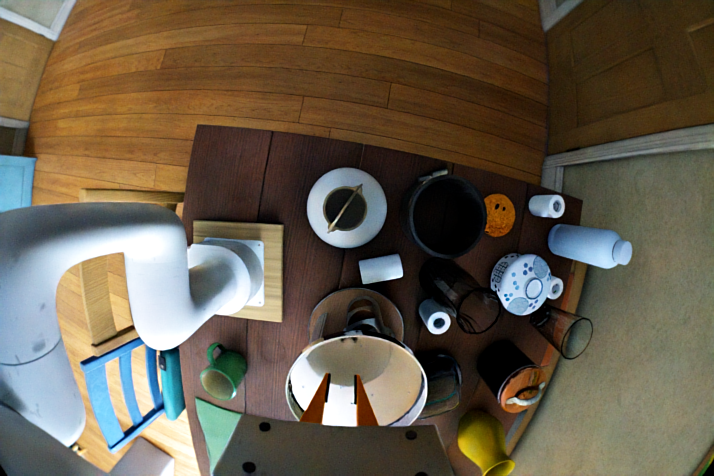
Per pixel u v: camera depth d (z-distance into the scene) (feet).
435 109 4.083
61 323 4.440
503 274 1.554
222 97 4.048
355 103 4.076
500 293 1.556
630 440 1.278
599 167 2.812
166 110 4.050
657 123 1.711
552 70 3.836
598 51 2.546
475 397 1.890
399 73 4.033
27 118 3.803
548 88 4.027
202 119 4.077
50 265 0.349
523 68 4.000
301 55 3.998
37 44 2.954
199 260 1.484
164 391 2.220
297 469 0.305
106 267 1.558
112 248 0.588
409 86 4.055
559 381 2.831
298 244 1.779
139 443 4.425
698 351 0.894
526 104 4.065
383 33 3.965
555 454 2.274
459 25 3.939
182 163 4.140
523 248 1.786
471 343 1.845
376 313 1.489
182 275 0.924
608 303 2.379
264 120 4.091
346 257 1.786
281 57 3.998
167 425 4.629
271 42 3.971
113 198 1.518
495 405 1.902
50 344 0.316
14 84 2.715
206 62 3.982
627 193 2.286
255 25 3.933
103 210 0.557
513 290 1.507
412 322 1.826
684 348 1.097
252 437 0.357
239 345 1.842
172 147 4.113
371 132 4.117
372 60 4.013
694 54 0.796
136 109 4.033
